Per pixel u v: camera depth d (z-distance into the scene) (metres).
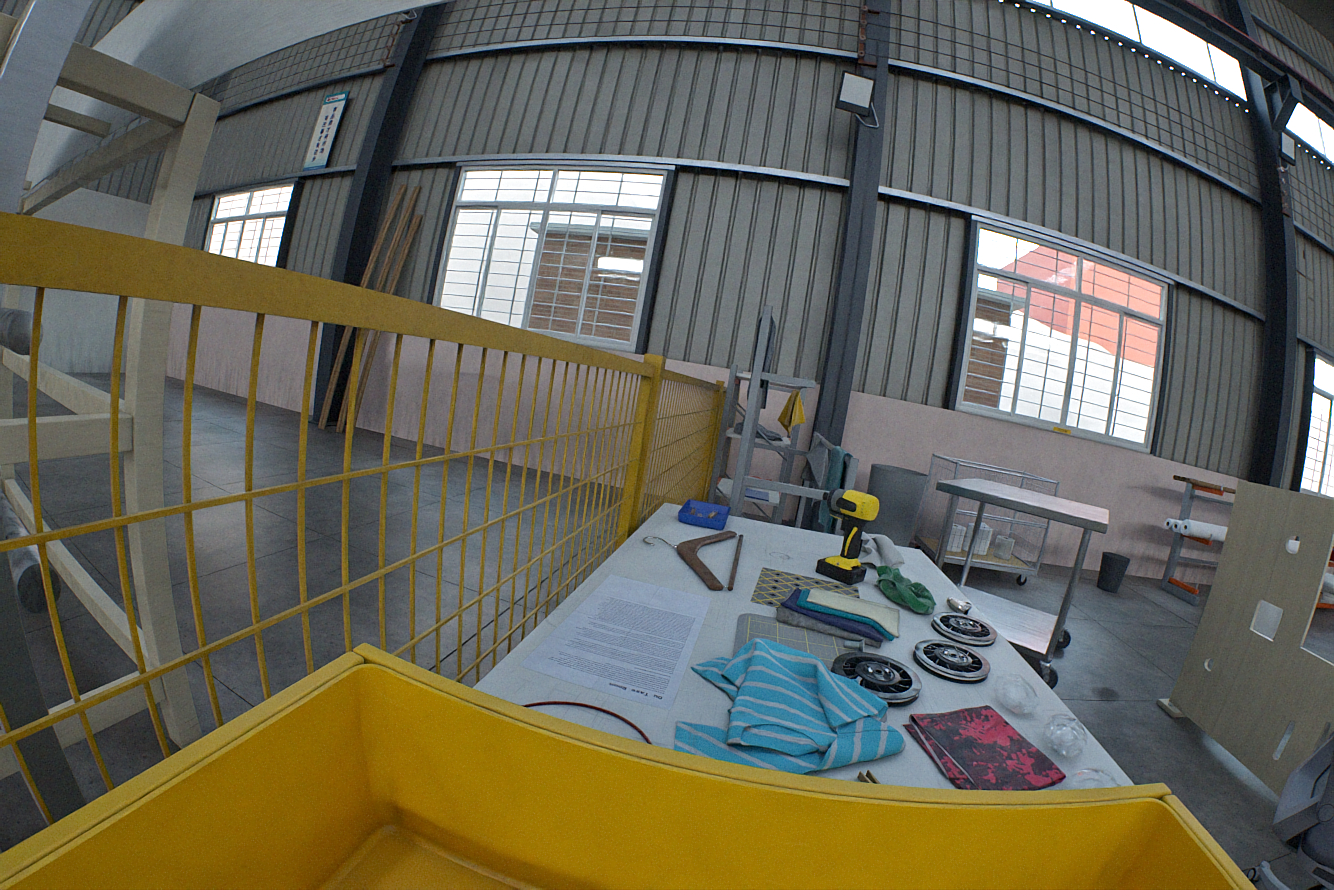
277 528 2.425
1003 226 4.580
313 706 0.236
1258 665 1.277
